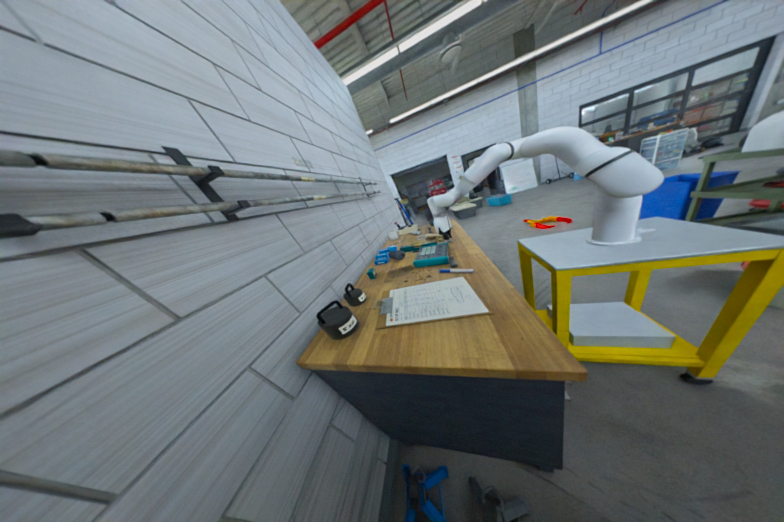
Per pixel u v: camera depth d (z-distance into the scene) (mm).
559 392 351
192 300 359
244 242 486
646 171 468
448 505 646
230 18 699
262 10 930
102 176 304
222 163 497
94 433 235
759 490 515
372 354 443
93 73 330
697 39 4161
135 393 271
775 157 2631
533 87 5074
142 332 293
